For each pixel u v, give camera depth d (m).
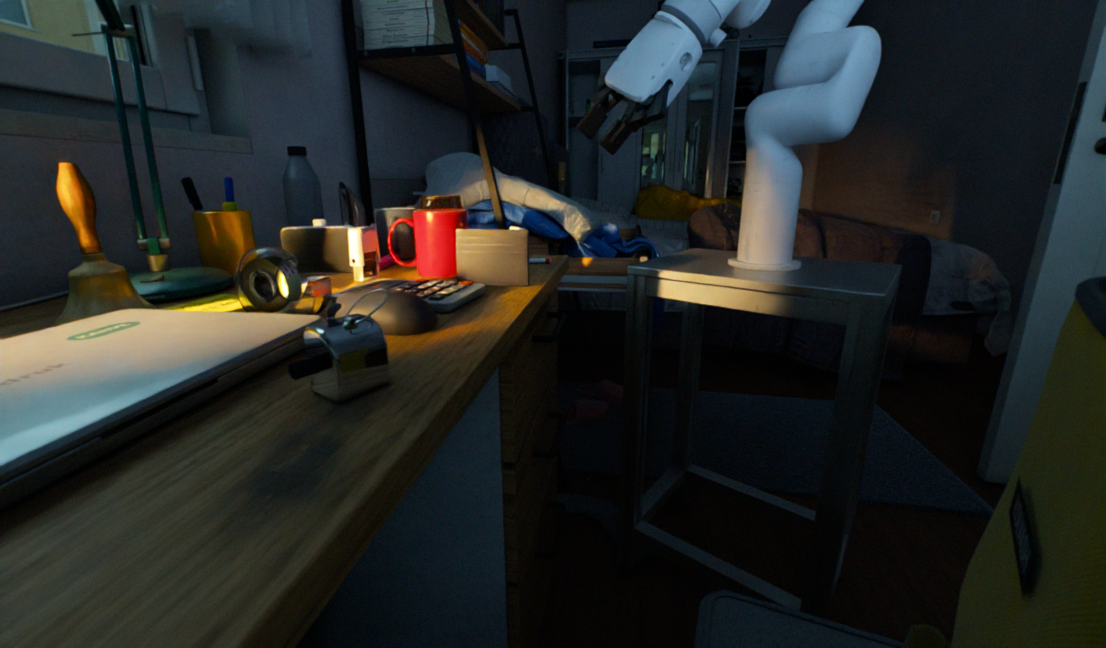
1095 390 0.176
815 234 1.983
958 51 2.793
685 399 1.200
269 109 0.965
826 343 1.917
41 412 0.239
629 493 1.012
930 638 0.318
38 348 0.335
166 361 0.307
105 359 0.312
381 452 0.238
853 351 0.684
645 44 0.608
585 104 5.093
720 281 0.792
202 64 0.903
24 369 0.296
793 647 0.433
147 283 0.558
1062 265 1.200
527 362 0.646
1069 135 1.148
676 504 1.274
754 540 1.170
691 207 3.769
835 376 2.146
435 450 0.279
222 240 0.704
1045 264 1.208
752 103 0.827
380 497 0.216
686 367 1.180
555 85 4.480
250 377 0.335
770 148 0.810
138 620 0.147
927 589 1.024
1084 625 0.144
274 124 0.980
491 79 1.801
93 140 0.652
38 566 0.169
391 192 1.411
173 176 0.768
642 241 1.285
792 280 0.751
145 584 0.160
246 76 0.905
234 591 0.157
